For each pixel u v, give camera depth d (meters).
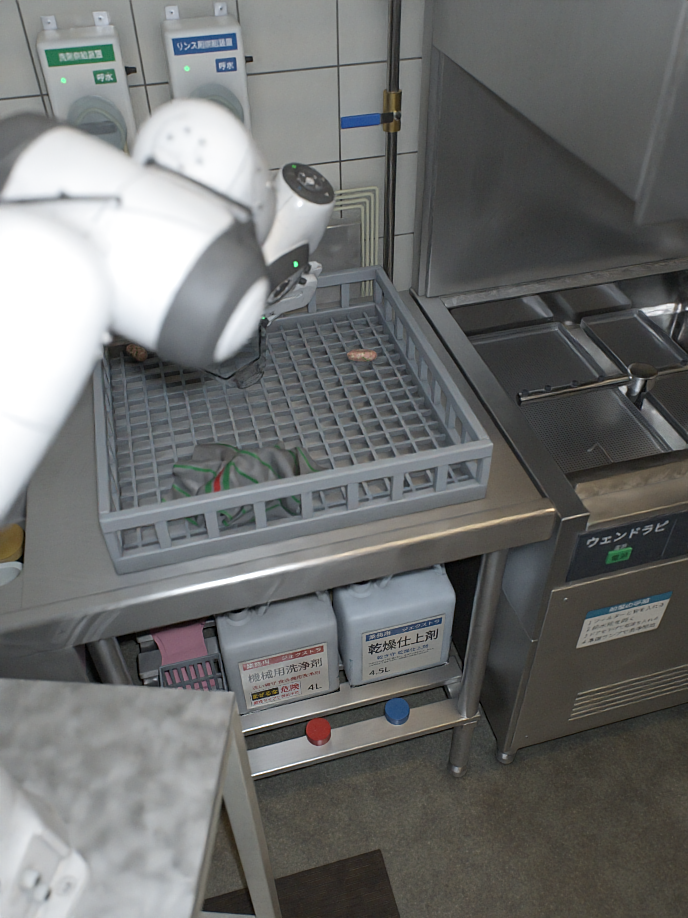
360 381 1.240
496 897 1.422
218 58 1.097
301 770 1.606
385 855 1.479
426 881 1.444
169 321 0.498
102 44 1.048
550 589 1.136
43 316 0.418
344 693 1.469
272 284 0.891
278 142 1.265
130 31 1.108
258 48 1.166
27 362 0.419
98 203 0.485
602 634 1.259
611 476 1.072
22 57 1.094
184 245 0.493
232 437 1.156
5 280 0.409
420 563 1.013
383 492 1.054
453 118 1.241
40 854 0.638
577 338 1.605
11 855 0.605
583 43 0.785
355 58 1.211
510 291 1.470
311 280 1.110
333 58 1.203
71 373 0.445
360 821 1.527
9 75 1.104
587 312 1.566
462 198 1.339
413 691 1.481
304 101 1.234
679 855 1.470
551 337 1.537
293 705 1.453
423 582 1.382
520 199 1.370
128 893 0.667
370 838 1.503
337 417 1.174
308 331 1.364
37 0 1.055
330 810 1.544
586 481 1.065
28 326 0.415
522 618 1.239
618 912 1.400
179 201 0.507
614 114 0.757
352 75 1.227
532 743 1.474
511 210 1.379
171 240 0.491
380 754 1.629
